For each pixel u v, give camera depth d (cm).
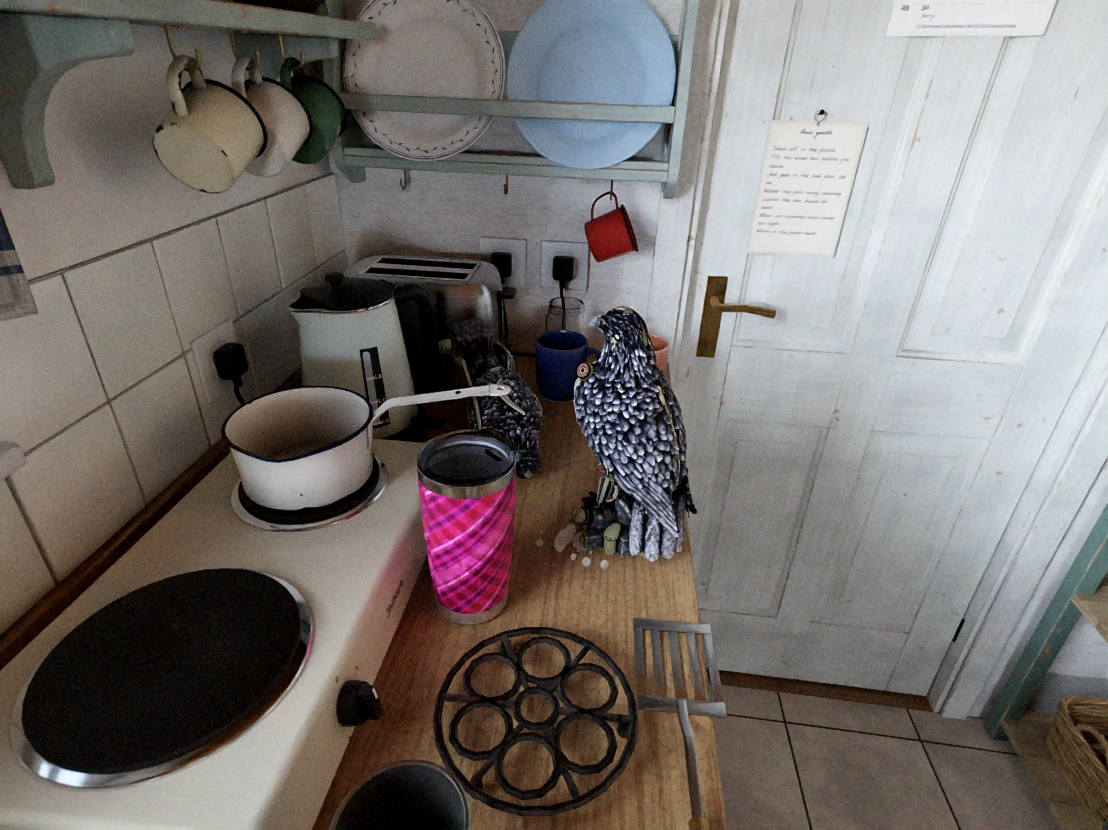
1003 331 114.5
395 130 98.9
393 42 97.8
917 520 135.4
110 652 49.3
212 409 81.0
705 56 95.0
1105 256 106.7
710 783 49.8
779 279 114.3
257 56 65.4
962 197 105.6
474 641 60.9
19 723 45.0
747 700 157.3
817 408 125.3
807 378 122.5
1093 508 125.5
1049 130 99.3
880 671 157.2
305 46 80.9
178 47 72.1
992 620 139.6
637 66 94.9
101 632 50.9
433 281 97.7
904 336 117.2
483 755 48.9
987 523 133.6
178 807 40.6
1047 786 134.5
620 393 62.2
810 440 130.1
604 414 62.8
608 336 62.5
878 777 142.0
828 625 152.1
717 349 121.7
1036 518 127.8
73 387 60.2
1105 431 116.2
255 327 89.1
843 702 157.9
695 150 101.1
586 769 48.2
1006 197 104.2
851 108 100.5
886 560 141.3
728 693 158.8
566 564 70.5
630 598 66.3
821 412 125.7
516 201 109.2
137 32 66.2
